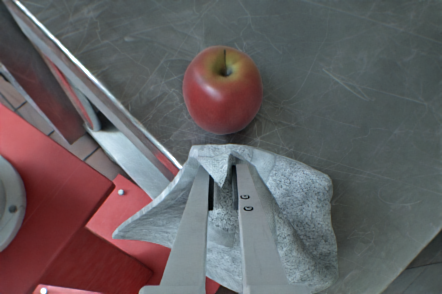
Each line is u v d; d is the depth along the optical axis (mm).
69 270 575
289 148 307
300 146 307
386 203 297
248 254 109
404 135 309
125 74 320
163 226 300
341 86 318
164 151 307
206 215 130
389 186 300
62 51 327
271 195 199
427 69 321
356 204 297
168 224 294
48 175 383
